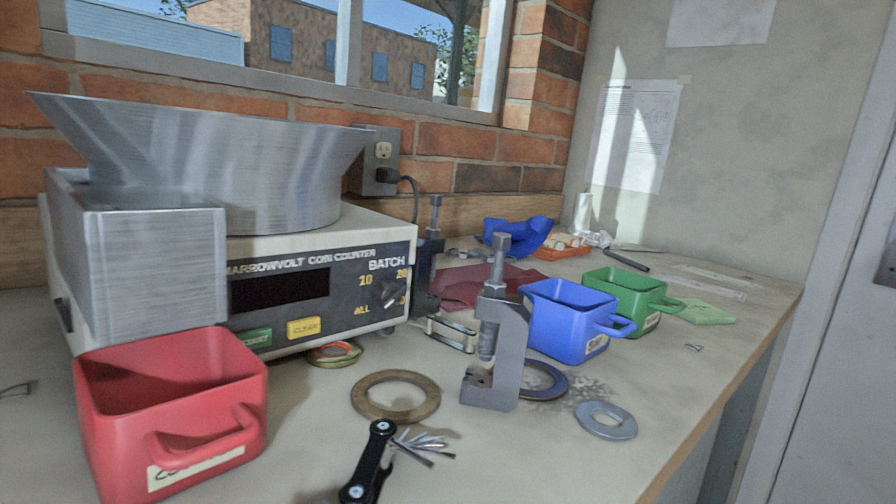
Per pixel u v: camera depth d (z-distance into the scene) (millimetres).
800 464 1004
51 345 393
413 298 529
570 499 289
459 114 1075
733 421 1040
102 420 223
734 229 1030
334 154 371
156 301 267
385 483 284
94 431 227
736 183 1018
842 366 935
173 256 267
